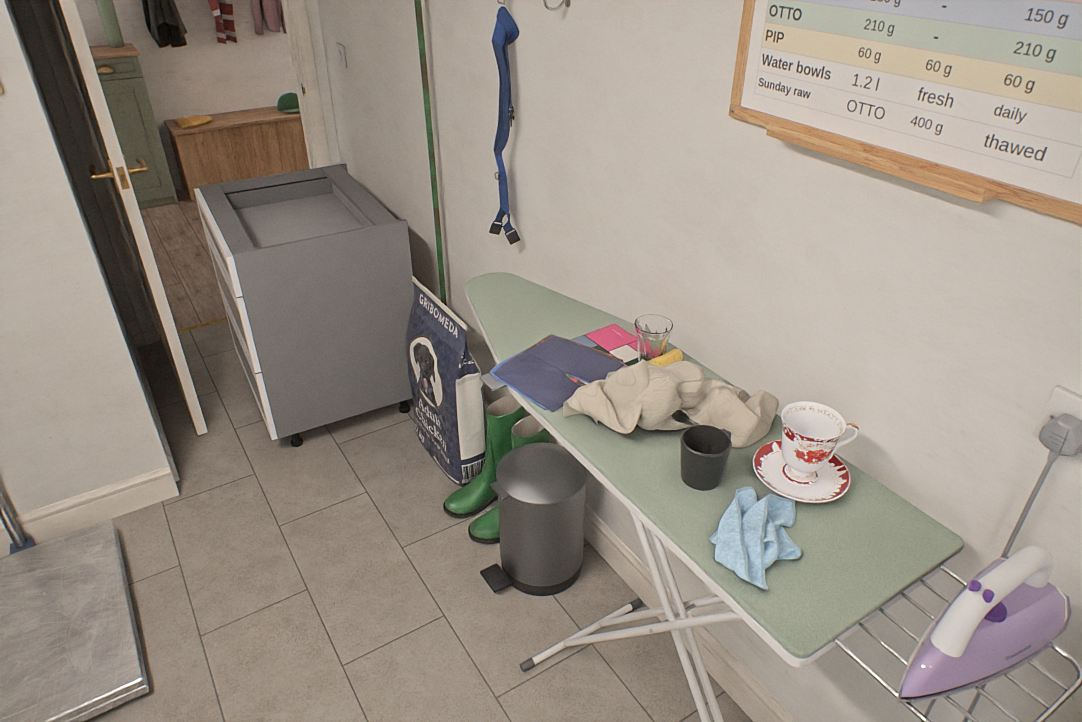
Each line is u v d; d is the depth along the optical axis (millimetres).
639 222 1659
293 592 2155
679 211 1534
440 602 2126
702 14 1328
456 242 2566
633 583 2149
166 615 2086
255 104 5086
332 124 3341
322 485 2542
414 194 2771
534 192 2015
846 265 1222
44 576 2103
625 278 1768
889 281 1162
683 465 1218
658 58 1456
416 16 2192
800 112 1201
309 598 2137
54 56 2671
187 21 4649
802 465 1187
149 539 2330
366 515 2421
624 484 1235
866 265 1189
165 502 2470
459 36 2120
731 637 1827
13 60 1752
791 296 1342
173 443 2733
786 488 1215
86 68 2064
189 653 1983
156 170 4640
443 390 2364
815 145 1147
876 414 1258
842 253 1222
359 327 2569
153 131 4525
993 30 923
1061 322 963
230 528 2370
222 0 4666
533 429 2317
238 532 2356
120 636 1935
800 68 1177
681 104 1439
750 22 1227
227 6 4674
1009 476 1086
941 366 1128
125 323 3246
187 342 3340
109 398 2240
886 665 1407
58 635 1937
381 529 2368
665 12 1404
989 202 997
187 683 1908
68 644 1914
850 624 1002
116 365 2207
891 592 1046
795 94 1199
